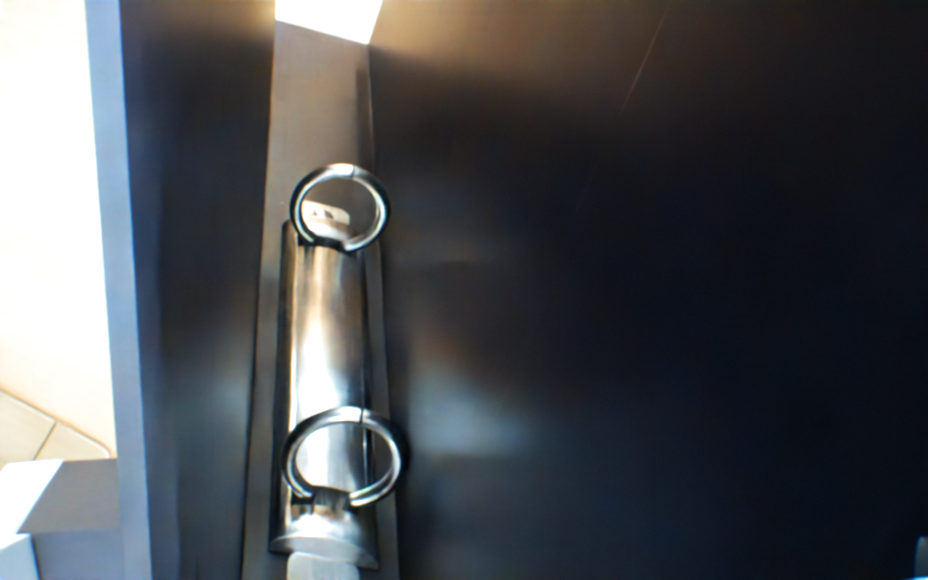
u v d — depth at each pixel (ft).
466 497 0.708
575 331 0.607
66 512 0.373
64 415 1.709
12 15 1.666
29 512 0.375
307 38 1.332
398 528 0.827
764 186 0.461
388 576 0.796
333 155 1.166
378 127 1.202
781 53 0.471
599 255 0.599
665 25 0.584
